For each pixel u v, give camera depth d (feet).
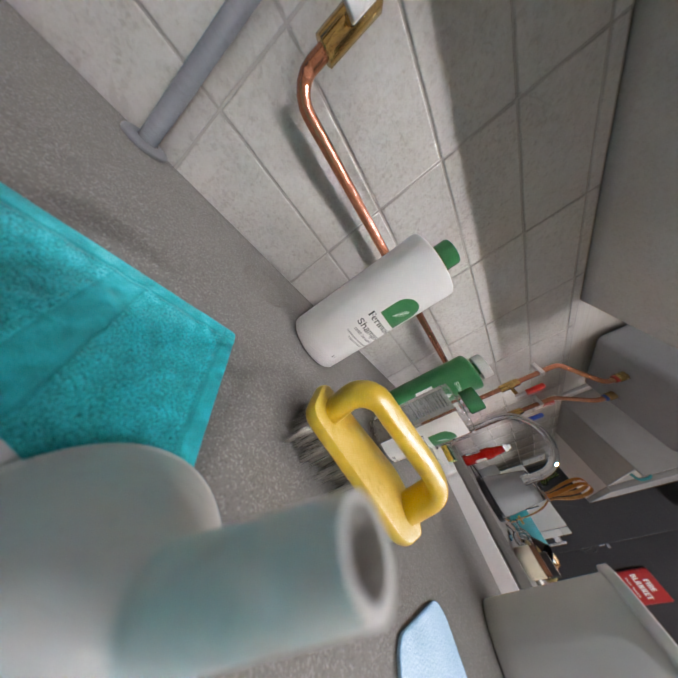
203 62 0.631
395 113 0.845
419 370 2.035
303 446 0.578
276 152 0.865
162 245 0.550
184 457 0.328
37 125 0.442
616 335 1.993
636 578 5.727
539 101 0.889
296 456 0.538
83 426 0.260
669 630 5.214
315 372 0.868
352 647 0.397
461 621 0.760
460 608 0.804
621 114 0.950
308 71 0.673
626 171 1.045
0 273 0.272
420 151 0.937
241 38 0.676
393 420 0.505
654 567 5.736
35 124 0.439
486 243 1.277
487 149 0.970
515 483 3.137
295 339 0.880
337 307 0.843
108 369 0.310
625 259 1.277
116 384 0.308
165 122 0.698
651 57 0.798
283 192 0.961
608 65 0.851
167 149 0.811
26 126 0.421
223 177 0.890
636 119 0.919
